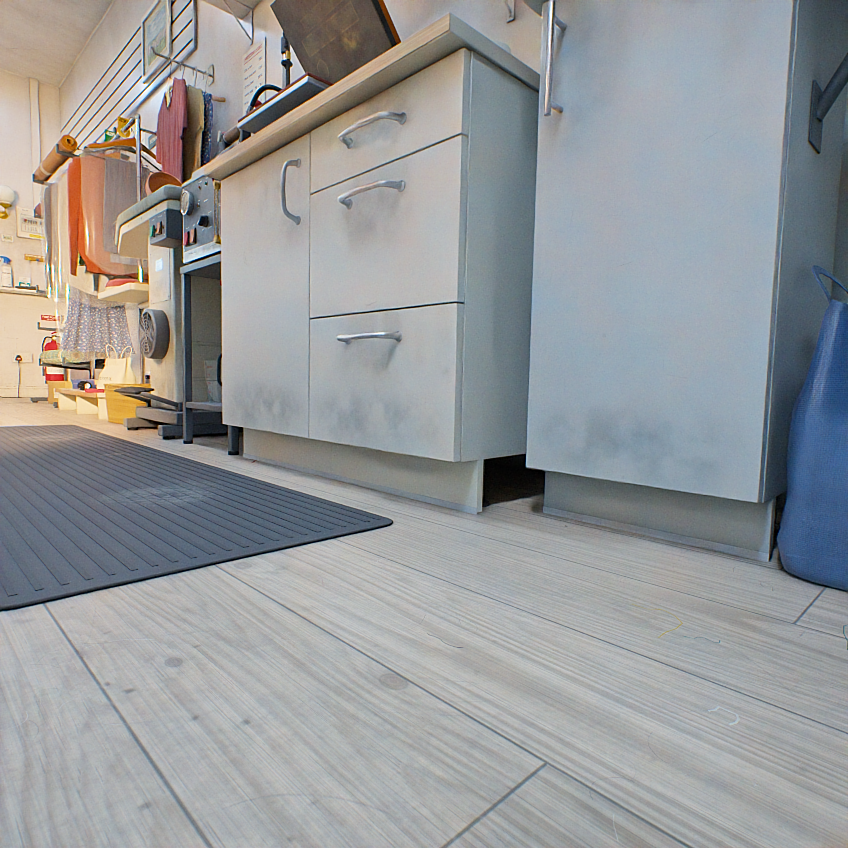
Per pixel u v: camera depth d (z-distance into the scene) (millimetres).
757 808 322
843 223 1025
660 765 357
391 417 1074
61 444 1822
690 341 776
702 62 751
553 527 935
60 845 287
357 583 661
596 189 868
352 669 466
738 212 727
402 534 873
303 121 1193
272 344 1389
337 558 751
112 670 456
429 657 489
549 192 928
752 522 788
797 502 703
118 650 490
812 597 648
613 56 840
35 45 4432
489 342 1005
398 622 558
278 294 1358
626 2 822
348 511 995
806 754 371
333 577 679
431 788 332
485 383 1005
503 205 1005
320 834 297
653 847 294
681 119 773
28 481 1202
